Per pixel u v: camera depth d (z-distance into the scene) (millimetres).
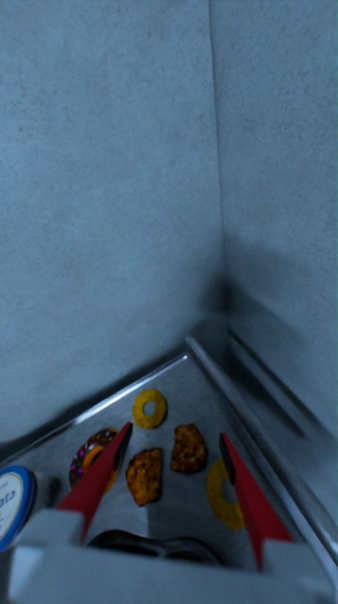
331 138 171
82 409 549
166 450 348
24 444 521
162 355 575
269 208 268
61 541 59
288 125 197
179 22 204
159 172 280
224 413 364
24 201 231
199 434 342
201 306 519
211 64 236
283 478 217
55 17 169
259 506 79
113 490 326
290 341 376
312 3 143
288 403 523
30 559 57
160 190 295
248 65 203
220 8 201
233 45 207
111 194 268
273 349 452
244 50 200
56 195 242
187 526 278
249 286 412
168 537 275
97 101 210
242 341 606
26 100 188
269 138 221
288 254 277
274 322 393
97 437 357
